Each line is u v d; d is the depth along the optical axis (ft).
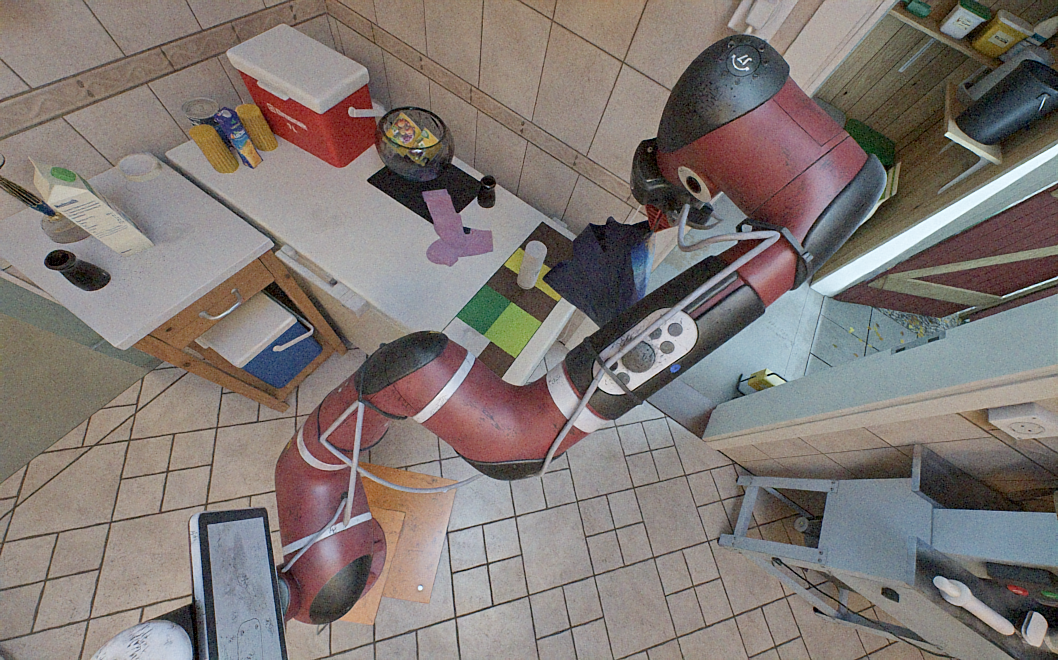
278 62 3.093
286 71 3.066
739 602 5.306
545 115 3.372
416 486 5.083
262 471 4.841
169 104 3.269
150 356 5.068
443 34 3.343
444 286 3.327
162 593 4.156
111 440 4.663
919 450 3.659
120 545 4.258
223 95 3.577
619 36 2.583
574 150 3.482
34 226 2.839
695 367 6.890
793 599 5.469
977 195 5.780
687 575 5.322
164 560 4.278
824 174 0.856
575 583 5.001
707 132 0.949
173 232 3.039
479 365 1.335
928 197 6.682
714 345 1.048
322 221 3.365
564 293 2.848
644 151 1.317
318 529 1.775
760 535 5.782
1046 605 3.200
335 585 1.745
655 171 1.307
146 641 0.995
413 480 5.107
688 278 1.048
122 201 3.067
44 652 3.794
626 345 1.046
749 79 0.869
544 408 1.243
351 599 1.808
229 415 5.041
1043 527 2.785
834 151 0.849
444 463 5.320
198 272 2.938
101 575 4.121
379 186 3.656
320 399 5.358
